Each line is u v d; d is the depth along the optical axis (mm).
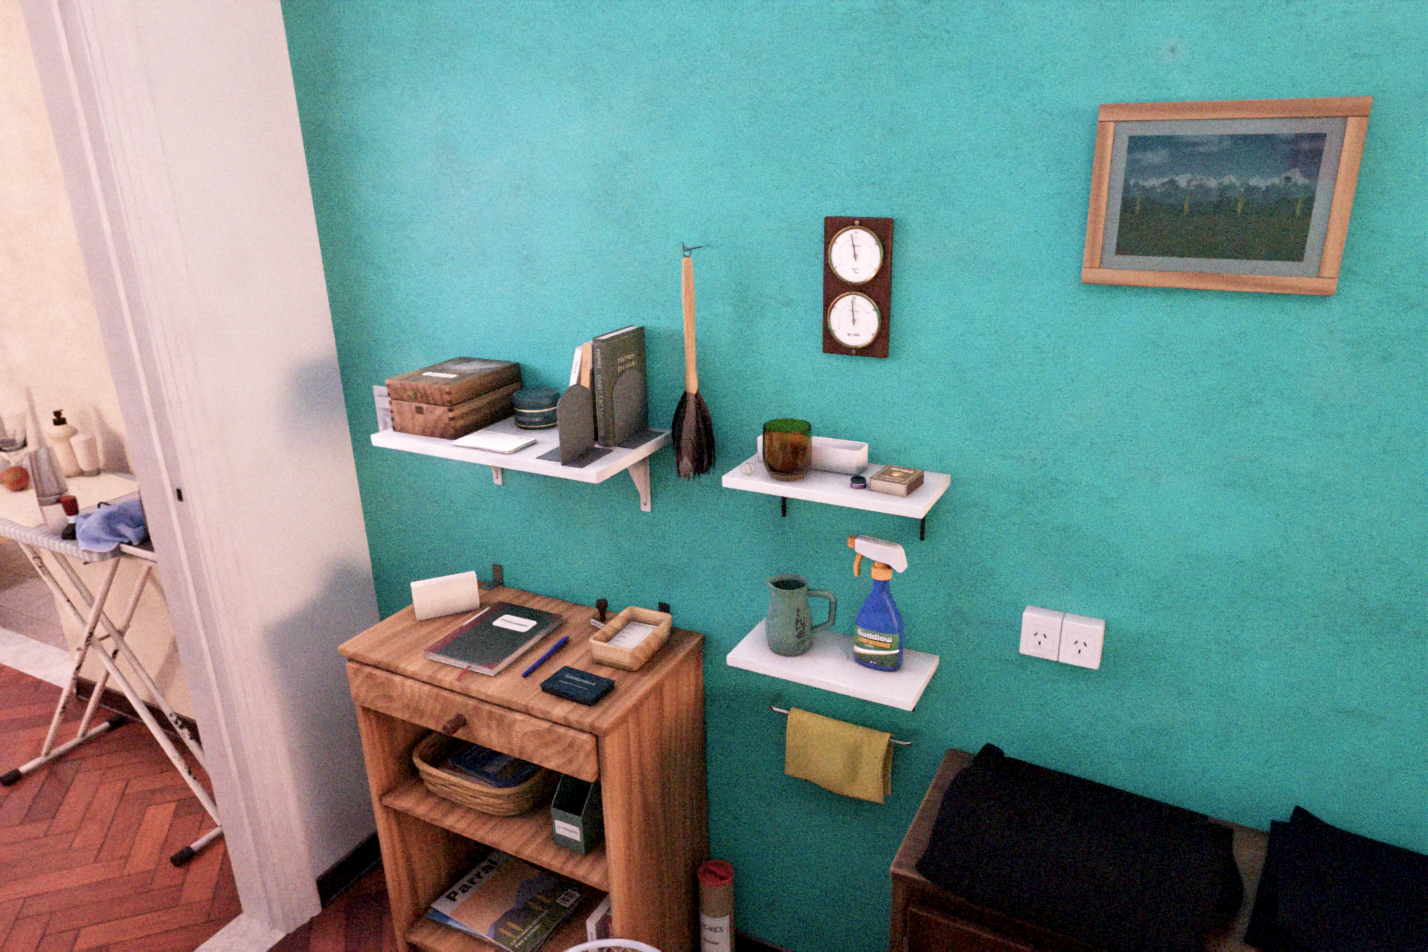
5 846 2514
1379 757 1383
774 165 1519
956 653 1644
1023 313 1415
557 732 1624
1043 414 1448
